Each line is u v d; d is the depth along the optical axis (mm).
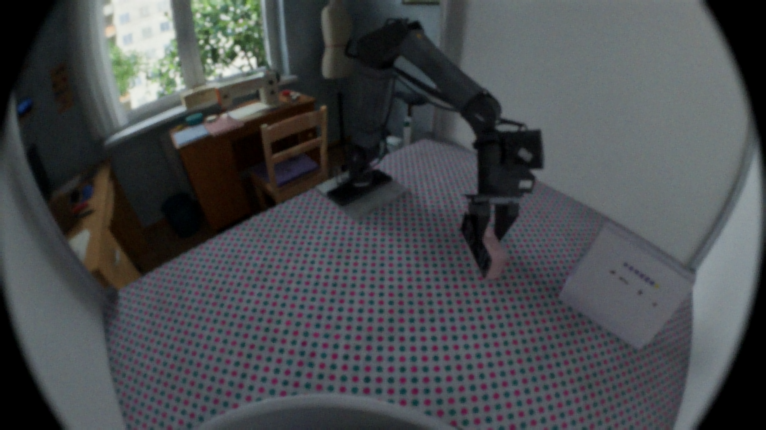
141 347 374
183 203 1840
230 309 471
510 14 649
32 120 727
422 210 715
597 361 367
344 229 657
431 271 558
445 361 406
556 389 343
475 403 346
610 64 512
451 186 805
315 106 2522
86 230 770
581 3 484
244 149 2046
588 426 278
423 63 458
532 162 442
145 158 1590
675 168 471
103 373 285
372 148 674
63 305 261
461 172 870
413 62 467
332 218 688
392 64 544
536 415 315
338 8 1829
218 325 441
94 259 661
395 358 413
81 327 292
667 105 431
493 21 699
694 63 310
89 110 1043
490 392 357
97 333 342
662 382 286
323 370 393
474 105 446
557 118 703
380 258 586
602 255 405
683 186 464
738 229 267
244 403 336
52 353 162
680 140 433
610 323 408
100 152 1294
